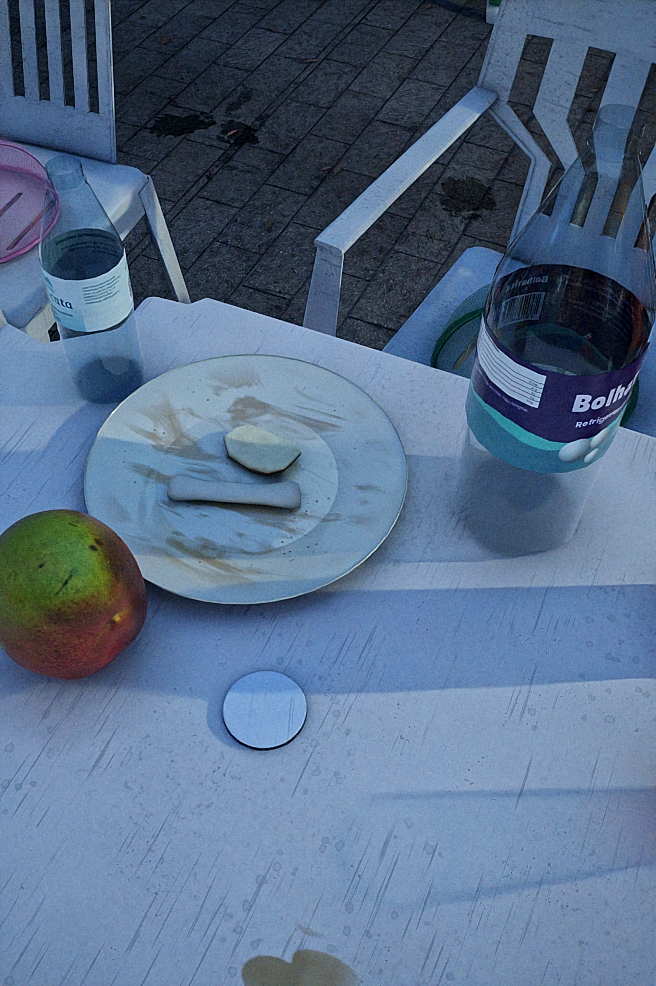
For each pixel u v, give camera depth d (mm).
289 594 666
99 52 1409
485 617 678
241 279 2002
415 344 1253
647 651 663
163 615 675
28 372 824
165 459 758
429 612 680
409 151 1159
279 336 858
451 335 1268
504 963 534
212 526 718
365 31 2715
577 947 540
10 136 1549
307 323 1133
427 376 829
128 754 610
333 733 621
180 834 578
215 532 714
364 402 784
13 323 1281
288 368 808
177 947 537
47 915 546
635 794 598
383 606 683
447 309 1299
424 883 562
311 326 1132
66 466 759
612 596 691
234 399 795
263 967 531
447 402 810
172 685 641
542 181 1298
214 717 627
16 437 777
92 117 1477
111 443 753
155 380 794
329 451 766
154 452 759
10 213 1424
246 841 576
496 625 674
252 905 552
